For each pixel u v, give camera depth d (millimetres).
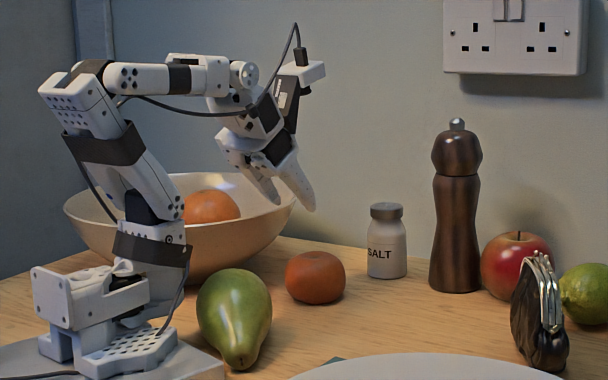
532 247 814
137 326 703
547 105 892
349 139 1033
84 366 653
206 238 838
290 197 969
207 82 713
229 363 690
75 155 678
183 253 716
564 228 909
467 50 901
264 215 864
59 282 636
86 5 1207
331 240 1079
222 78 726
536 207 922
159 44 1167
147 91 652
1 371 669
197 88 702
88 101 621
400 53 972
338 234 1071
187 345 709
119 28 1202
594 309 745
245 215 1035
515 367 631
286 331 778
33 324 813
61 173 1251
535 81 893
